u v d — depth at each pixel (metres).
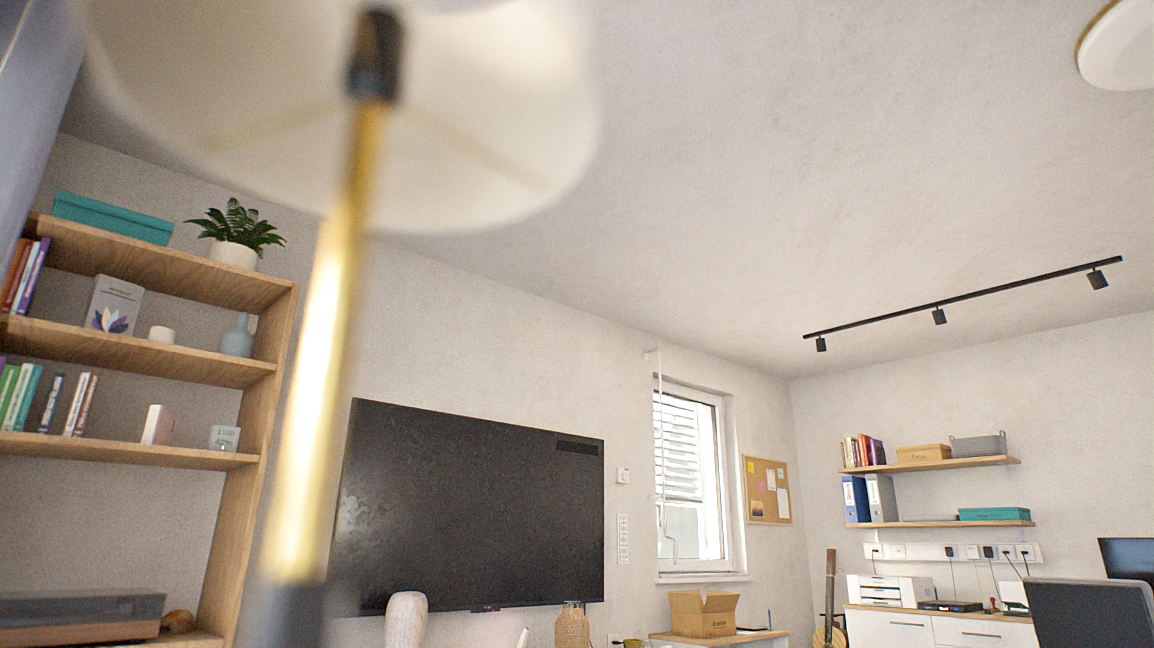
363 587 2.393
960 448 3.911
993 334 4.006
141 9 0.388
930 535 4.135
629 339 3.935
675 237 2.823
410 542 2.563
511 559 2.867
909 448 4.128
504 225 2.739
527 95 0.532
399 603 2.282
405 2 0.422
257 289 2.174
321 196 0.517
